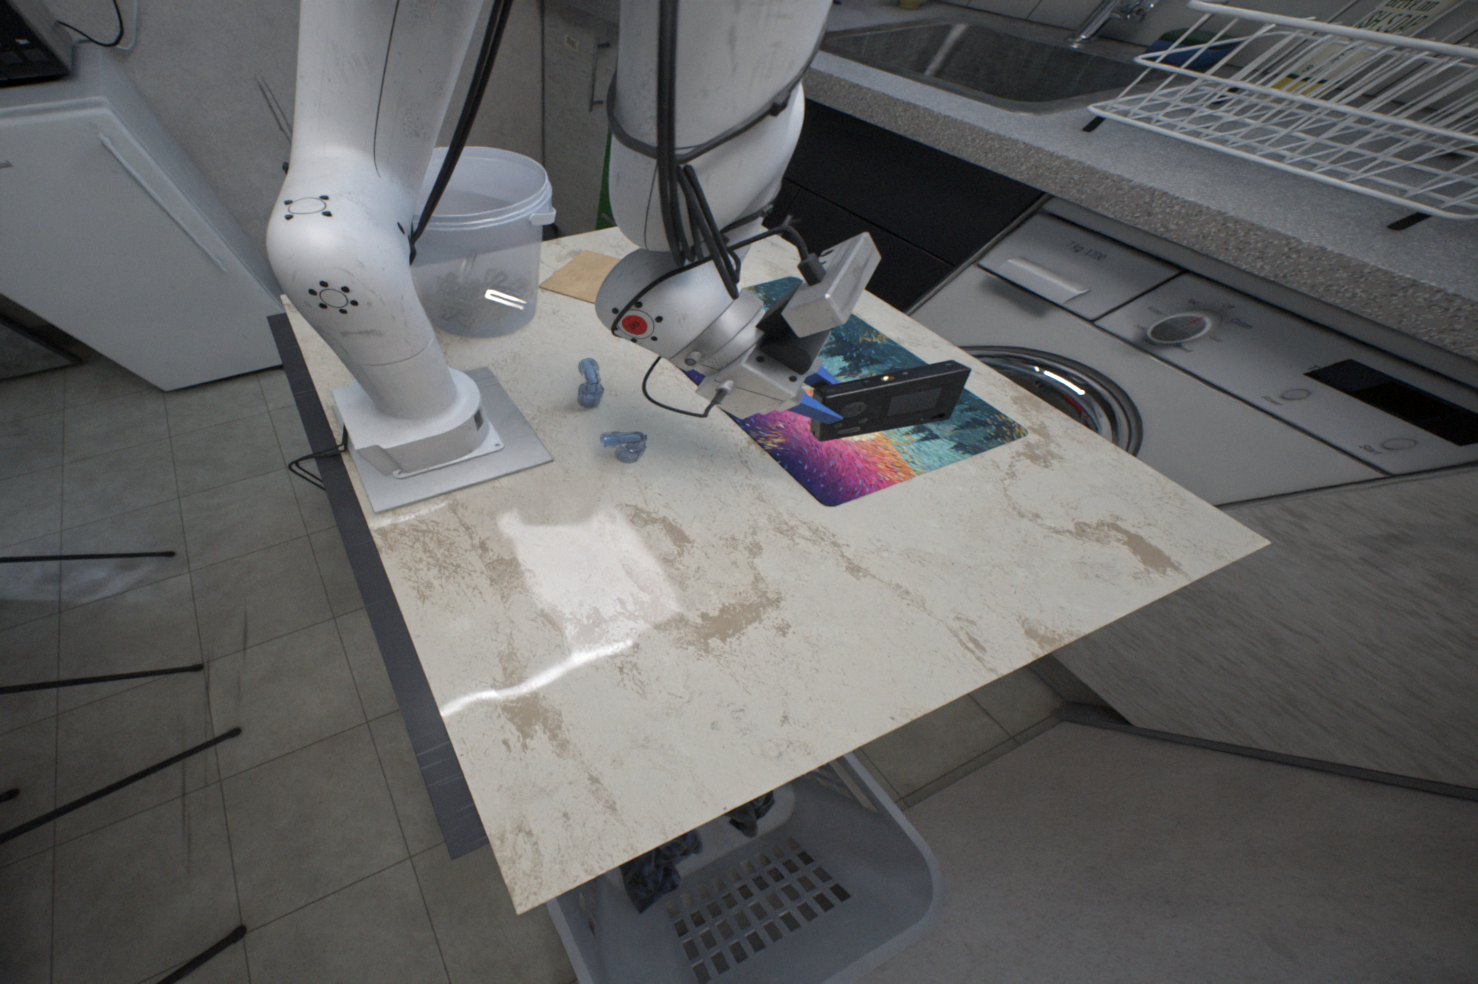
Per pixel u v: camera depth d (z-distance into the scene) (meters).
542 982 0.732
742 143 0.177
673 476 0.451
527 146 1.557
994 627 0.366
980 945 0.568
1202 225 0.458
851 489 0.437
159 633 1.046
